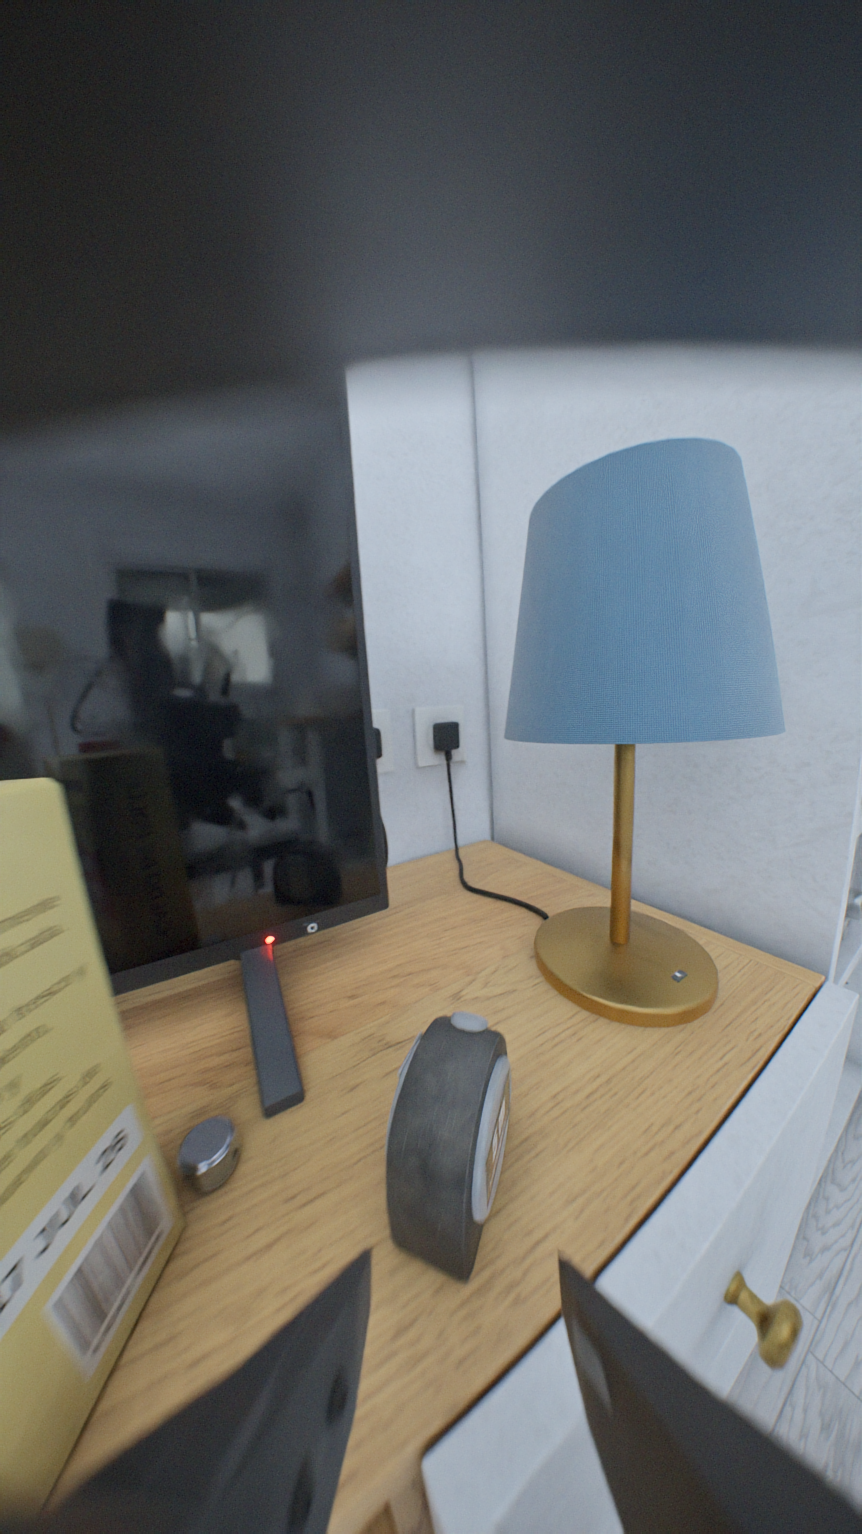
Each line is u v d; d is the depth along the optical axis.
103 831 0.198
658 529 0.172
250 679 0.229
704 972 0.243
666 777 0.341
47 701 0.180
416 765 0.515
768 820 0.276
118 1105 0.113
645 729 0.176
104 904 0.202
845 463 0.209
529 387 0.406
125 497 0.186
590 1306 0.055
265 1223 0.137
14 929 0.090
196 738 0.217
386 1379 0.096
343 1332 0.053
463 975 0.280
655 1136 0.160
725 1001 0.233
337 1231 0.134
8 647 0.170
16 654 0.172
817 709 0.242
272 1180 0.152
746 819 0.289
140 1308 0.107
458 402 0.489
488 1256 0.125
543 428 0.399
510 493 0.457
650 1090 0.182
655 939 0.277
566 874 0.438
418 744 0.507
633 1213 0.133
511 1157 0.158
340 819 0.269
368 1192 0.147
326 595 0.246
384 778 0.497
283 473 0.224
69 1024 0.101
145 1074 0.206
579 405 0.358
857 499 0.208
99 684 0.191
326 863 0.267
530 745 0.491
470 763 0.566
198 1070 0.208
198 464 0.201
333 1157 0.161
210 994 0.273
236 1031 0.237
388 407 0.442
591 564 0.188
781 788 0.266
